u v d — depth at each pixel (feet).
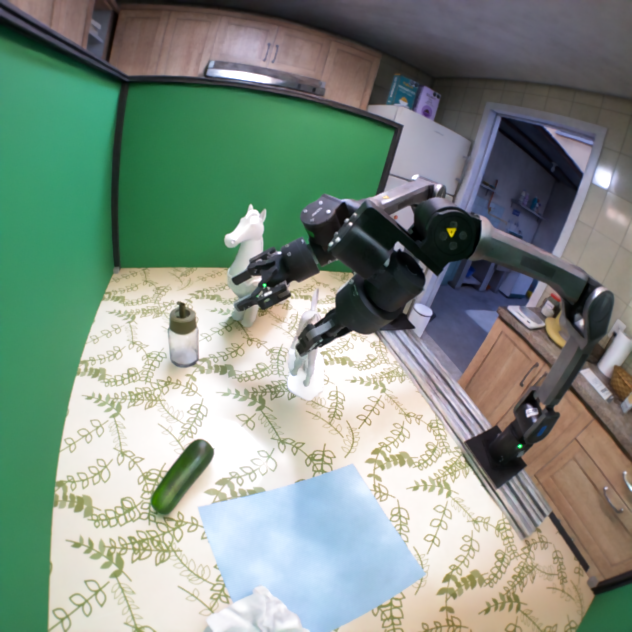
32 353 0.991
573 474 2.687
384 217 0.941
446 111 6.542
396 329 2.881
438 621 0.848
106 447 1.286
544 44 2.409
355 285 1.164
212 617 0.725
